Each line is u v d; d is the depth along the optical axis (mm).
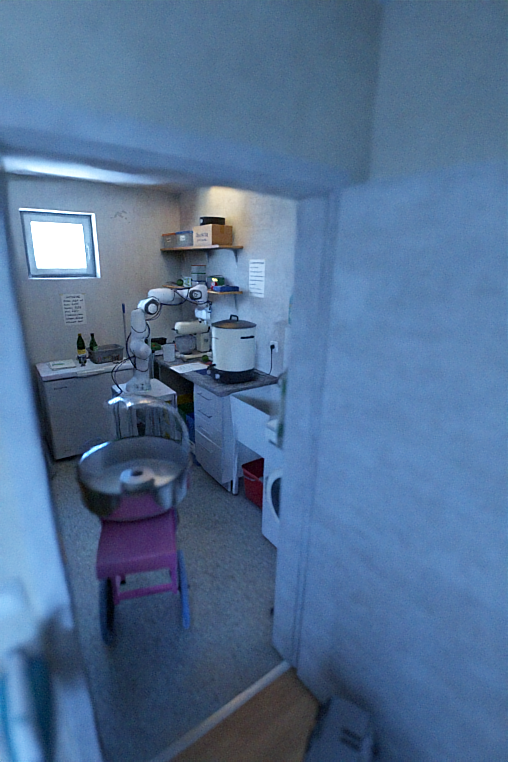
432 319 876
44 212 3340
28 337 3403
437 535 960
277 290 2847
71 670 939
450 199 796
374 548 1139
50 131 626
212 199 3376
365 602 1207
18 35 572
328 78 942
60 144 661
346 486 1183
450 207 799
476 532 876
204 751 1344
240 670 1637
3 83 578
